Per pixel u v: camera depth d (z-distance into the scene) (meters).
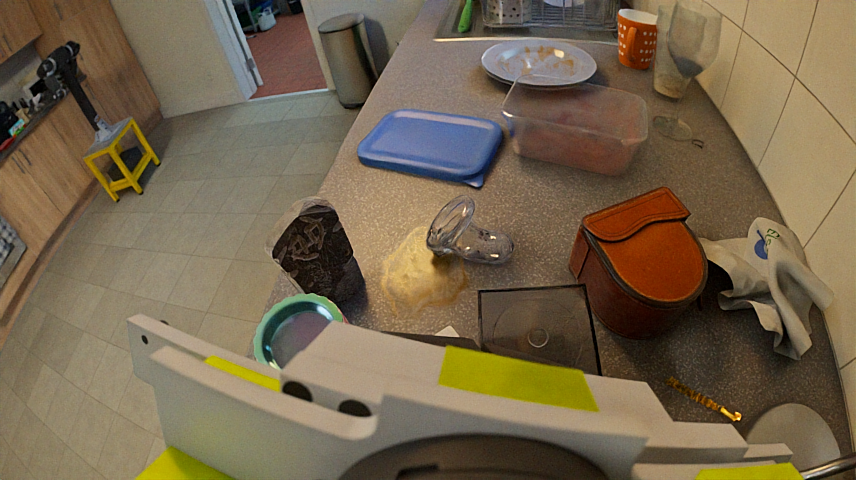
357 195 0.462
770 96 0.330
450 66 0.659
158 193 2.253
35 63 1.932
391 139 0.511
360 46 2.142
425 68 0.668
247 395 0.061
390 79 0.658
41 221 1.918
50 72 1.463
